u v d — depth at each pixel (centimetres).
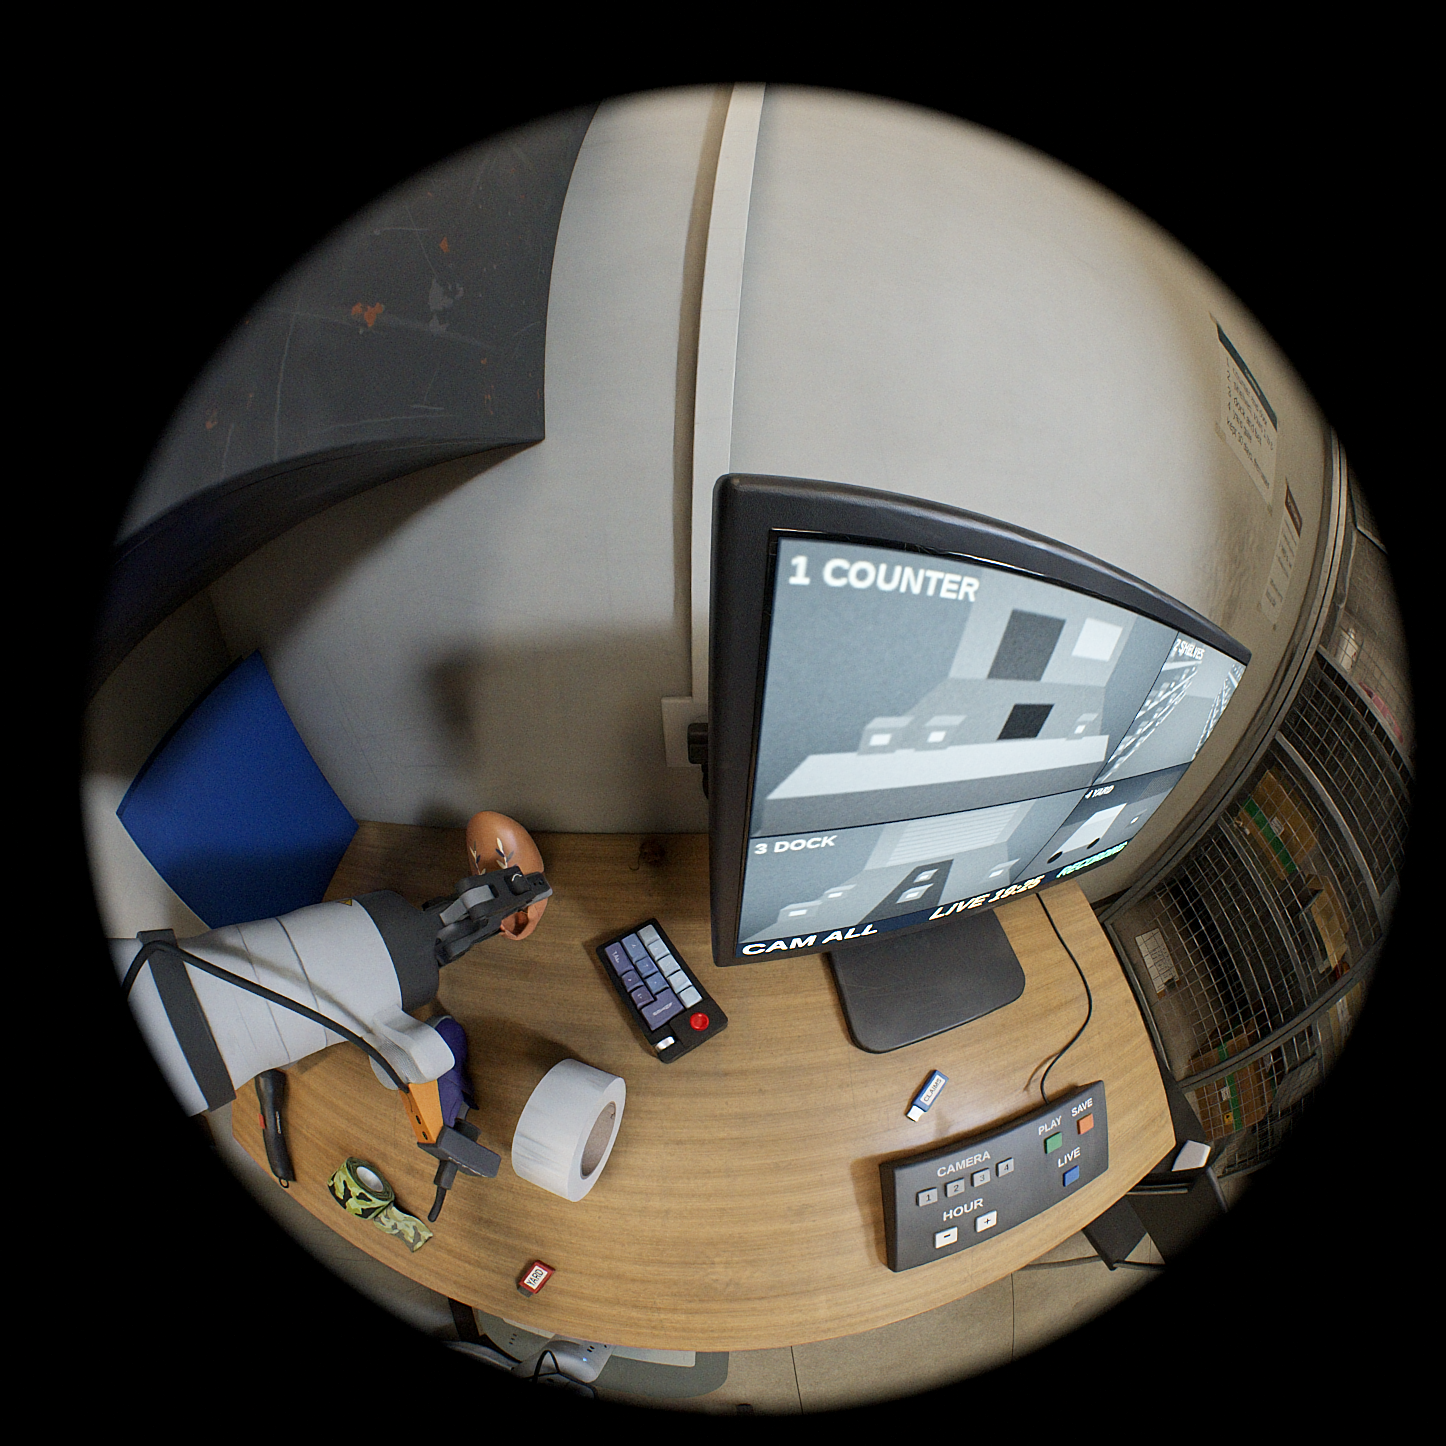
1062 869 27.5
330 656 27.3
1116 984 30.8
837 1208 17.6
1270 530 18.5
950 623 10.4
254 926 7.1
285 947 7.9
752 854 16.2
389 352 5.0
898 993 32.9
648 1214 16.6
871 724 12.5
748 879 17.5
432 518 22.3
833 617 9.8
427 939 15.9
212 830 14.7
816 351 18.3
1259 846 53.1
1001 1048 28.1
